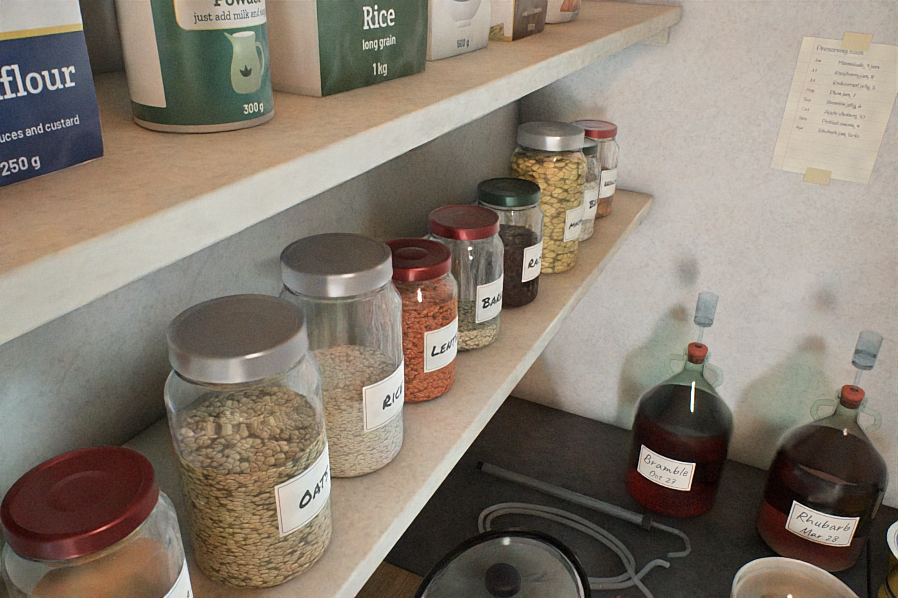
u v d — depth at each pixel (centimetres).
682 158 128.4
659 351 145.4
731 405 143.1
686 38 120.4
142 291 65.0
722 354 139.7
